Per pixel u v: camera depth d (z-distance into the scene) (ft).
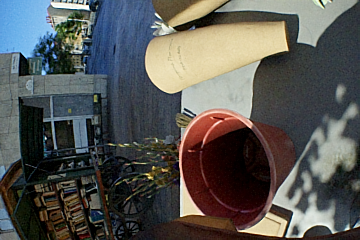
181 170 0.859
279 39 0.625
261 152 0.977
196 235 0.219
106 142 23.288
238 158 1.086
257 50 0.724
